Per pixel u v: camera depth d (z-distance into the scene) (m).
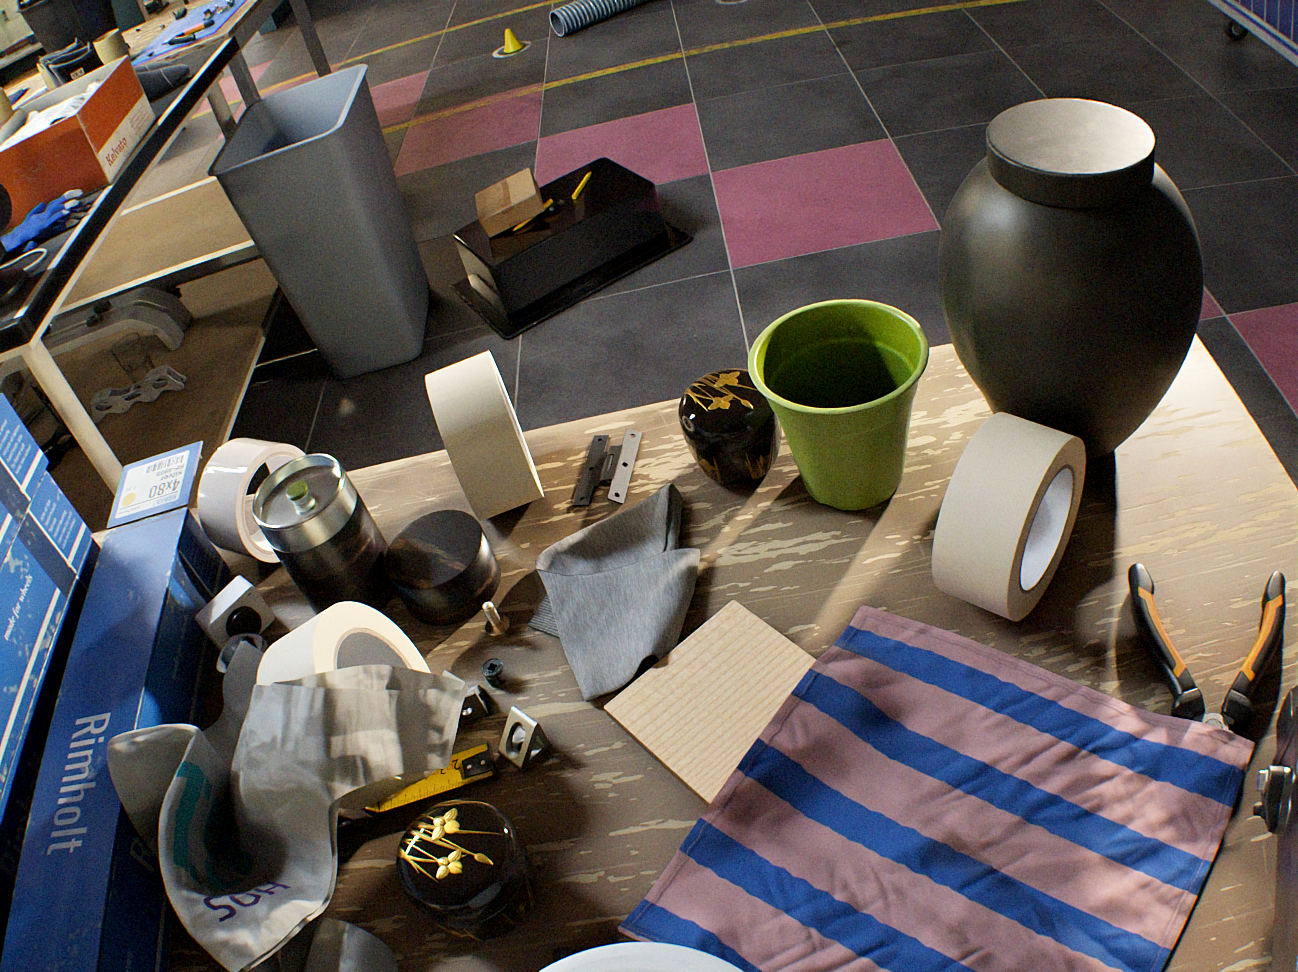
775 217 2.547
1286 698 0.473
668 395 2.142
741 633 0.654
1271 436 1.704
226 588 0.757
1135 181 0.544
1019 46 3.038
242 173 2.023
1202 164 2.369
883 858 0.544
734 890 0.551
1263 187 2.252
